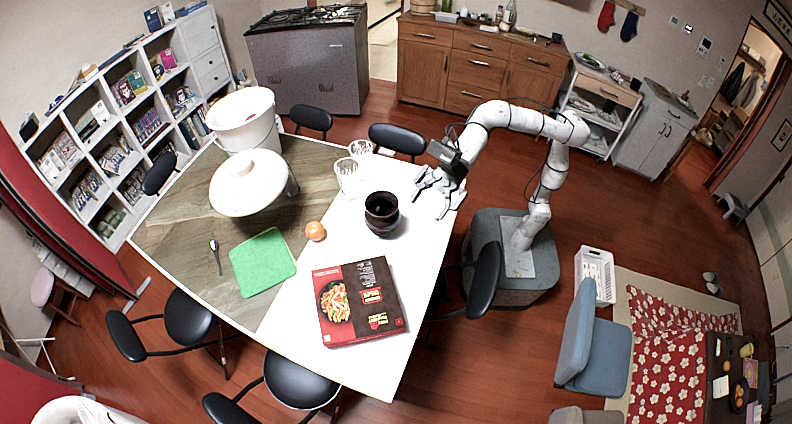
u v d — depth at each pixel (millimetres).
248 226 910
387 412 1104
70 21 743
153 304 1327
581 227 1767
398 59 2211
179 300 953
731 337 761
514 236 1266
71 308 1040
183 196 988
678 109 1484
